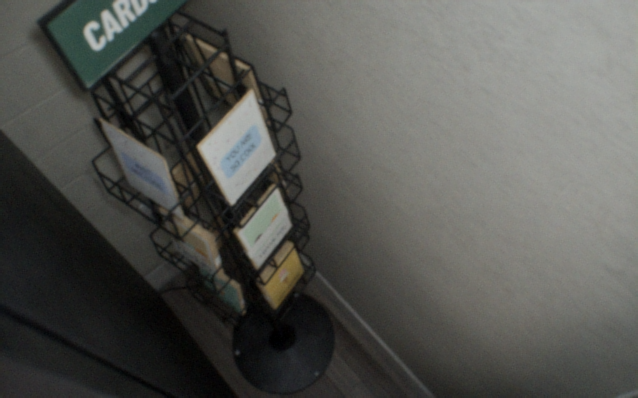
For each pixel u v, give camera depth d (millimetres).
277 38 944
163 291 2028
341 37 771
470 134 672
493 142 646
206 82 1463
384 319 1590
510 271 812
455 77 626
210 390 1084
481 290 934
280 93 796
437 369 1475
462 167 734
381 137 867
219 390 1280
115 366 497
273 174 973
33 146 1212
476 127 654
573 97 508
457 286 1006
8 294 343
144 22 595
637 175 505
